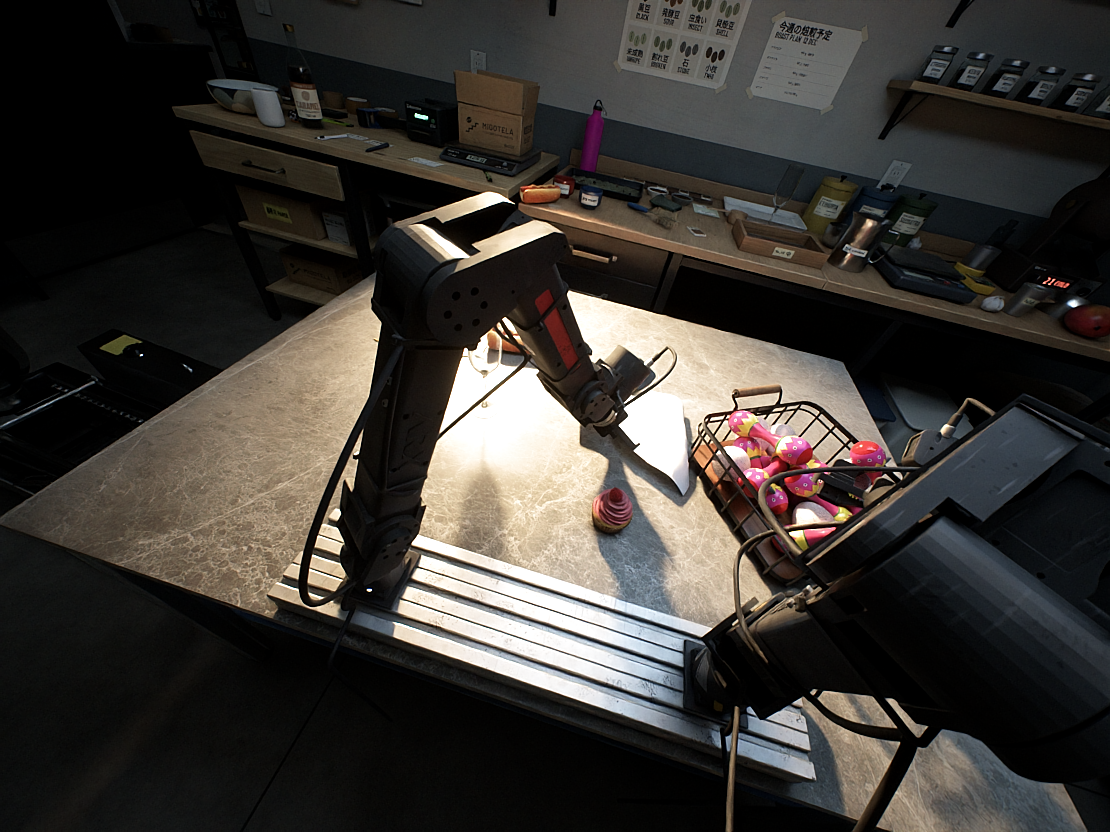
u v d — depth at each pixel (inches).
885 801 6.52
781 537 9.01
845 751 17.50
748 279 48.48
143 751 33.33
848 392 39.07
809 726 17.98
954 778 17.39
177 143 93.61
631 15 54.75
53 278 77.08
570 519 23.87
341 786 33.62
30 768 31.71
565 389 17.02
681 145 63.14
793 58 53.52
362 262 63.34
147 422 24.25
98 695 35.39
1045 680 4.78
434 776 34.93
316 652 40.14
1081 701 4.60
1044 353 45.54
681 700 16.59
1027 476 5.86
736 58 54.97
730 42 54.04
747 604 14.96
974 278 50.95
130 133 82.30
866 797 16.45
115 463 22.01
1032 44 47.68
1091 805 40.81
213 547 19.61
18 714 33.78
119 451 22.57
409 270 9.54
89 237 80.73
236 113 55.96
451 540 21.76
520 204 48.80
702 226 53.53
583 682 16.76
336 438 25.55
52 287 75.08
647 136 63.49
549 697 16.83
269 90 52.50
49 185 73.46
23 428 44.85
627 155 65.92
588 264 52.25
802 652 9.90
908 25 49.14
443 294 9.27
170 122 91.19
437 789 34.37
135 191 85.77
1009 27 47.28
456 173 51.12
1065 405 60.61
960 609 5.31
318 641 33.17
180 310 75.96
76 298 73.85
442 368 11.57
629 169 66.67
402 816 32.91
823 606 7.19
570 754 37.42
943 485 6.10
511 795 34.81
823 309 74.29
